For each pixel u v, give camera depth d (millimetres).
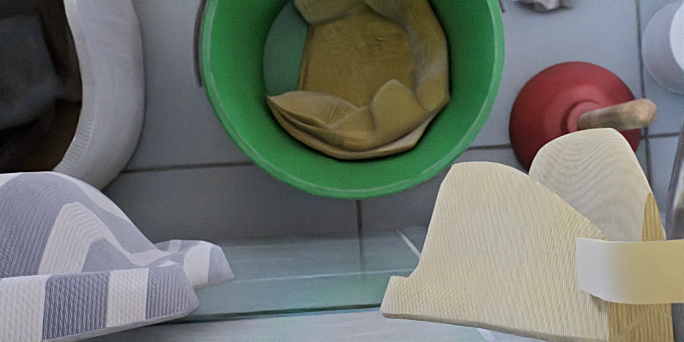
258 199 1804
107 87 1382
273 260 1277
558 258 359
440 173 1804
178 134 1804
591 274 313
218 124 1804
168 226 1804
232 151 1804
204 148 1804
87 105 1310
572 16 1804
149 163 1804
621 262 284
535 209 381
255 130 1637
